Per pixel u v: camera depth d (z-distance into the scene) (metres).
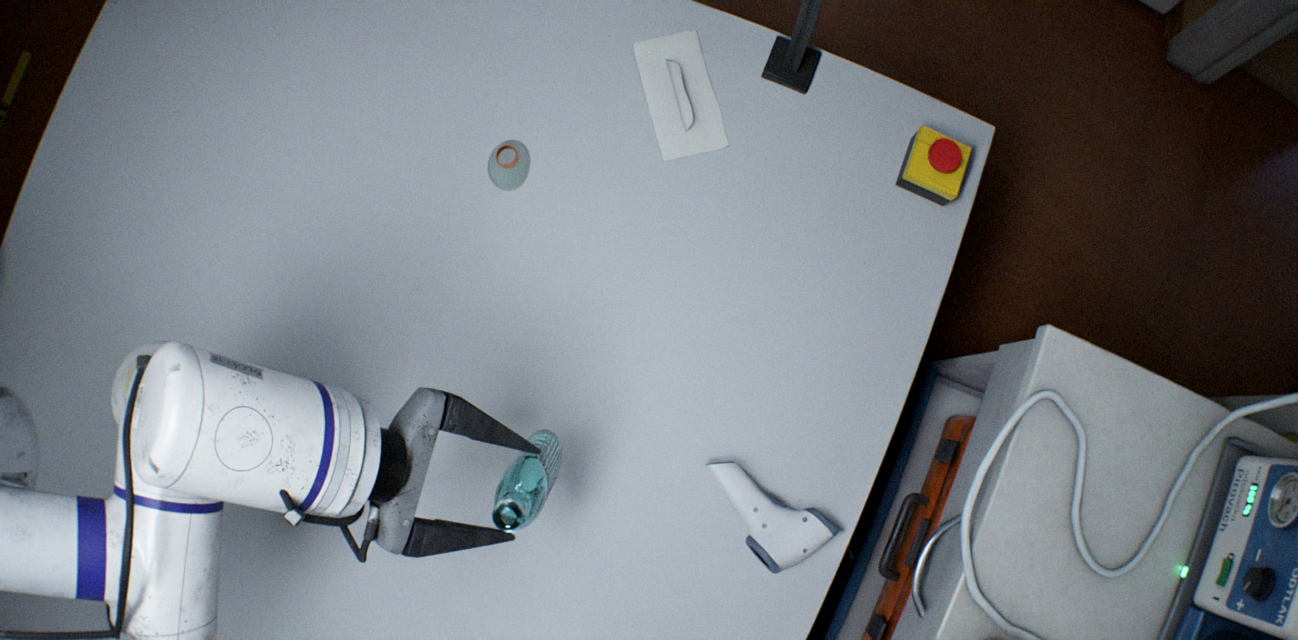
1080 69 1.736
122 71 1.047
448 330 0.997
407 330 0.999
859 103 1.002
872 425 0.972
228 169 1.025
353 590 0.977
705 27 1.016
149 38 1.049
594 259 0.998
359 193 1.015
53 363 1.015
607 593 0.967
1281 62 1.592
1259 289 1.679
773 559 0.910
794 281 0.988
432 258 1.005
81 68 1.055
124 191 1.030
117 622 0.523
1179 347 1.678
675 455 0.977
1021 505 0.831
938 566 0.949
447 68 1.024
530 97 1.017
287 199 1.018
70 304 1.021
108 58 1.050
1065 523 0.827
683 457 0.977
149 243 1.022
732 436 0.977
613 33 1.020
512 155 1.011
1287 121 1.708
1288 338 1.666
